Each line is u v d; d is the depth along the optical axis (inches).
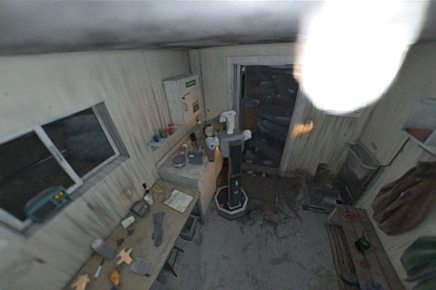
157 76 61.77
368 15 5.09
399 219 40.95
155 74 60.44
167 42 40.08
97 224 43.67
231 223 78.39
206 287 54.59
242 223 77.94
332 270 54.82
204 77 86.24
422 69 40.29
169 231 49.22
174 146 81.87
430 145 30.78
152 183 68.29
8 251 24.43
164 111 69.89
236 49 71.96
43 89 27.83
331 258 58.77
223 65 78.64
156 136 61.45
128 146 52.70
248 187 99.39
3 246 23.75
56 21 11.81
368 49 5.34
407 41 39.21
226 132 60.05
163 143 61.53
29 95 25.76
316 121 76.73
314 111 74.41
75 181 40.13
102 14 12.48
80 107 35.74
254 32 32.42
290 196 90.48
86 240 40.36
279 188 96.78
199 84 82.85
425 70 39.34
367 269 41.27
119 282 36.19
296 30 30.08
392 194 43.16
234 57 73.86
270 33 34.49
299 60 64.34
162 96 66.91
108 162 51.21
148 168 64.47
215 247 68.20
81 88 35.26
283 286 52.69
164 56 63.80
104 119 46.77
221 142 56.57
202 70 84.29
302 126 81.06
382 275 39.16
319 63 62.44
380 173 54.23
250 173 111.28
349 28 5.48
